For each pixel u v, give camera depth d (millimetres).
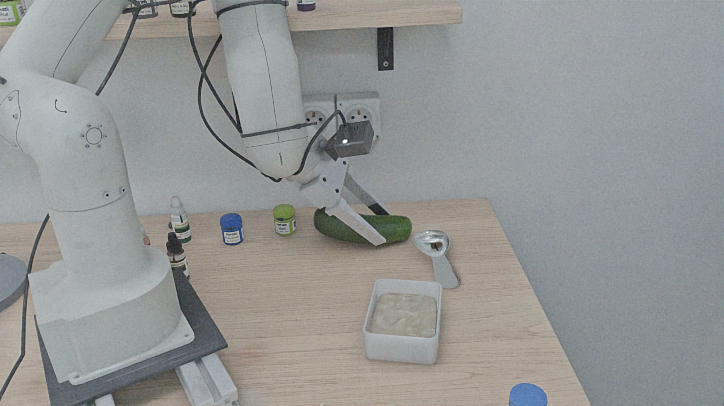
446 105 964
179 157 988
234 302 798
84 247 588
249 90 670
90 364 611
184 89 935
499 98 962
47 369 632
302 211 1014
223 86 935
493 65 936
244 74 665
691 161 1028
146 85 930
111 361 623
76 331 589
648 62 943
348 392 649
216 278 849
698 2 903
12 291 815
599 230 1086
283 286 826
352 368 681
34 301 612
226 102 947
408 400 636
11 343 742
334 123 931
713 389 1286
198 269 871
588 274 1131
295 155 722
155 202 1025
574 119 984
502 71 941
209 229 972
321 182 798
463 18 901
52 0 625
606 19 910
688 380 1270
